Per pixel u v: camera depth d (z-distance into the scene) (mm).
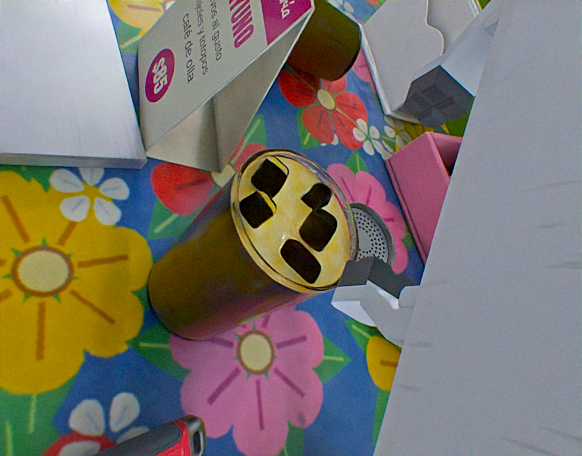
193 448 258
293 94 480
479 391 77
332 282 232
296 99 479
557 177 87
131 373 276
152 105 343
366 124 539
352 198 466
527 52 113
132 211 318
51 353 256
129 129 329
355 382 372
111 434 257
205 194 359
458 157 115
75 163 302
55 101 305
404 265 472
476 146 110
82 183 306
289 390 333
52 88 308
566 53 103
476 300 87
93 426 254
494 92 115
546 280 78
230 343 321
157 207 330
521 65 113
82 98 317
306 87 498
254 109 314
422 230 489
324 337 372
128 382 273
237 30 288
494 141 106
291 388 335
